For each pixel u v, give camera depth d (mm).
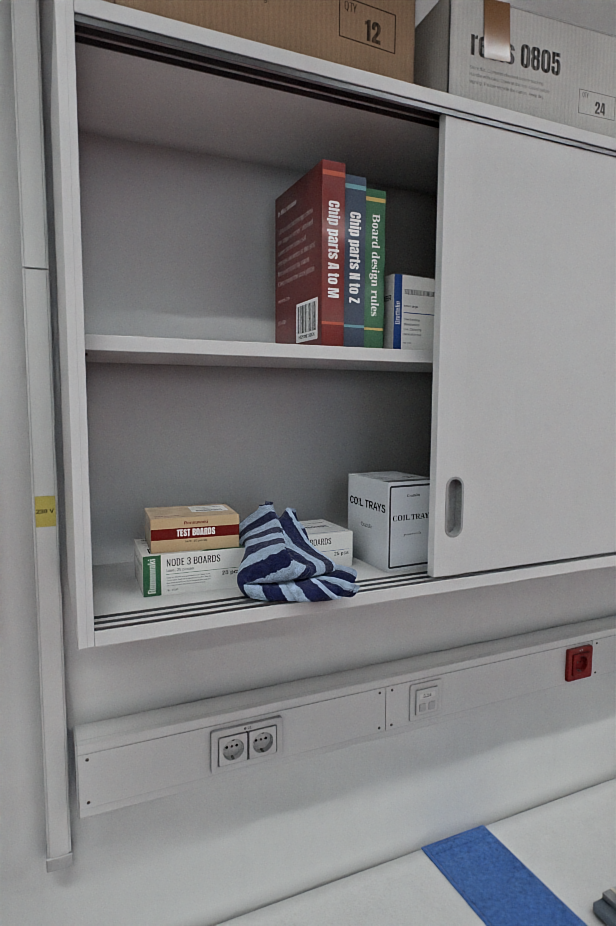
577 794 1588
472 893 1262
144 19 674
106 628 724
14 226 931
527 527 998
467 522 944
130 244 981
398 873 1319
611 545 1087
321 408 1154
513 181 917
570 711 1565
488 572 968
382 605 1286
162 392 1025
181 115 879
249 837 1206
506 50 917
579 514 1046
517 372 957
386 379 1208
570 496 1032
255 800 1203
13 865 1022
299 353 844
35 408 930
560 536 1032
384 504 967
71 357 676
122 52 708
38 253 911
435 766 1391
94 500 996
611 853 1381
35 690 1009
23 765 1013
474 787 1449
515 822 1481
